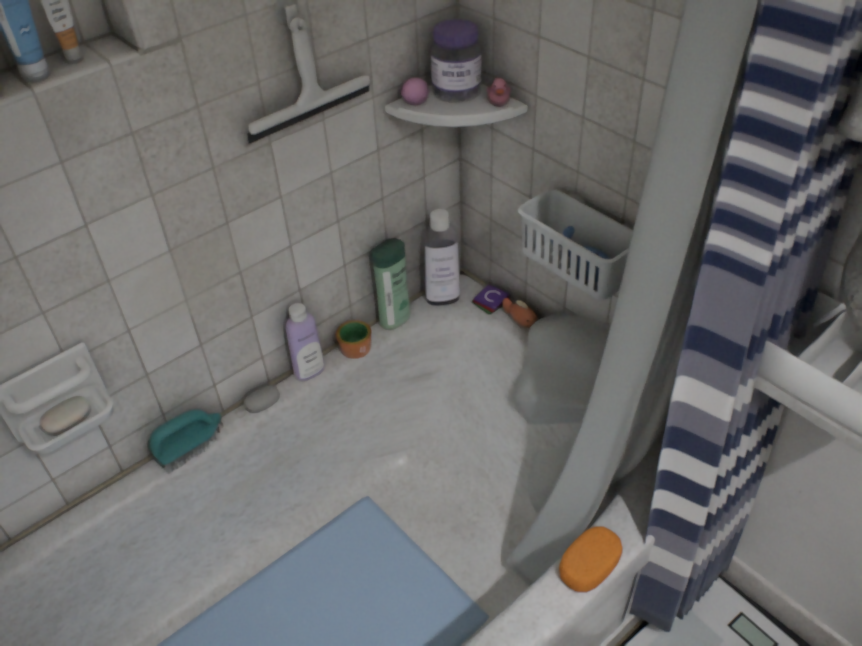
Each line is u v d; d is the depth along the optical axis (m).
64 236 1.193
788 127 0.850
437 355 1.807
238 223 1.402
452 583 1.647
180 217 1.315
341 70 1.383
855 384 1.109
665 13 1.155
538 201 1.483
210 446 1.555
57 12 1.067
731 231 0.968
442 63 1.431
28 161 1.099
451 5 1.476
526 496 1.719
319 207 1.512
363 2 1.342
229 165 1.328
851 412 1.044
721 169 0.910
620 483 1.479
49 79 1.073
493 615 1.592
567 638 1.327
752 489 1.422
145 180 1.238
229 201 1.365
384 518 1.767
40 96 1.065
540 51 1.382
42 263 1.190
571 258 1.405
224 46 1.212
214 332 1.493
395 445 1.854
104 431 1.434
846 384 1.054
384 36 1.408
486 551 1.701
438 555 1.698
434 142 1.633
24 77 1.067
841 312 1.151
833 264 1.141
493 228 1.743
